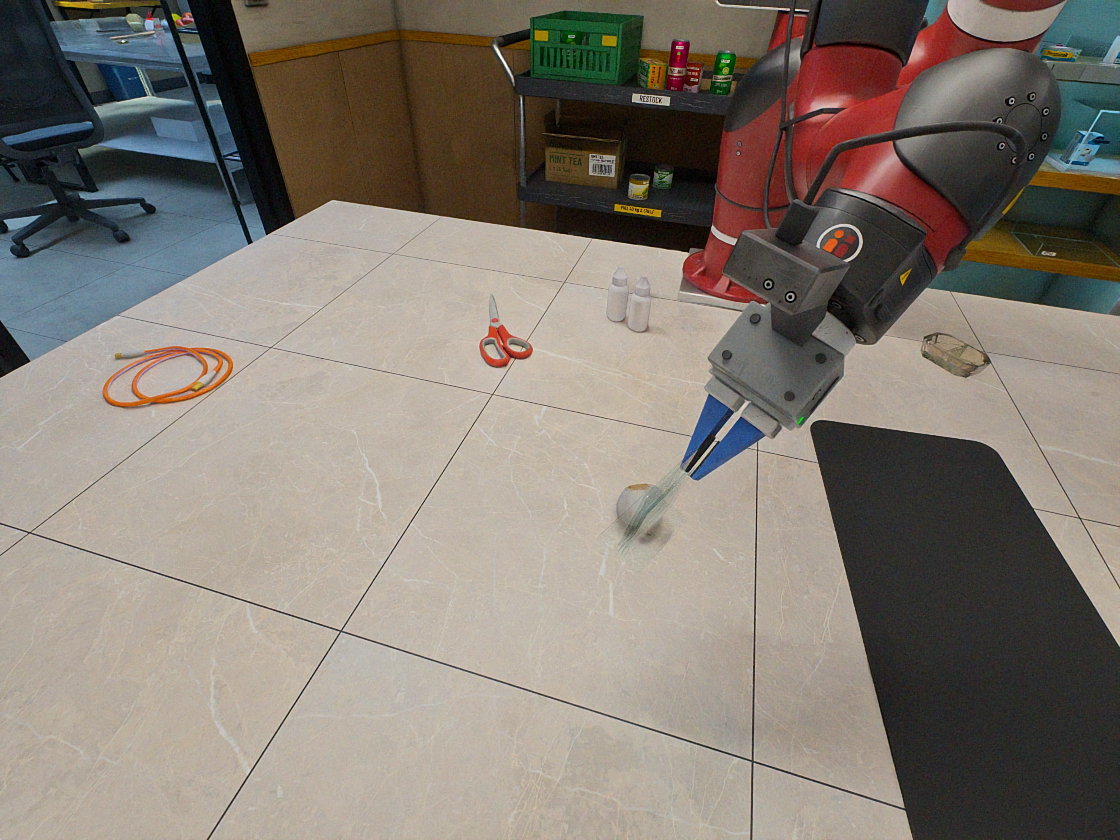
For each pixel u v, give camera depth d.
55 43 2.490
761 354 0.344
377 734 0.407
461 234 1.138
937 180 0.299
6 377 0.717
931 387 0.778
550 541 0.548
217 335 0.812
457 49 2.264
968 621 0.493
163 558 0.516
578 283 0.986
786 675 0.453
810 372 0.329
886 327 0.332
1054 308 0.981
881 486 0.619
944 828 0.373
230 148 3.363
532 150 2.433
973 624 0.491
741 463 0.644
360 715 0.417
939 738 0.417
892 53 0.420
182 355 0.769
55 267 2.568
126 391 0.704
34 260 2.614
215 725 0.408
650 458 0.645
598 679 0.445
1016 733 0.421
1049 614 0.502
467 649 0.460
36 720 0.406
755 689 0.443
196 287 0.922
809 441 0.679
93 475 0.592
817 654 0.468
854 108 0.391
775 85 0.695
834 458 0.652
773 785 0.391
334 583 0.503
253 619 0.473
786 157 0.452
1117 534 0.582
